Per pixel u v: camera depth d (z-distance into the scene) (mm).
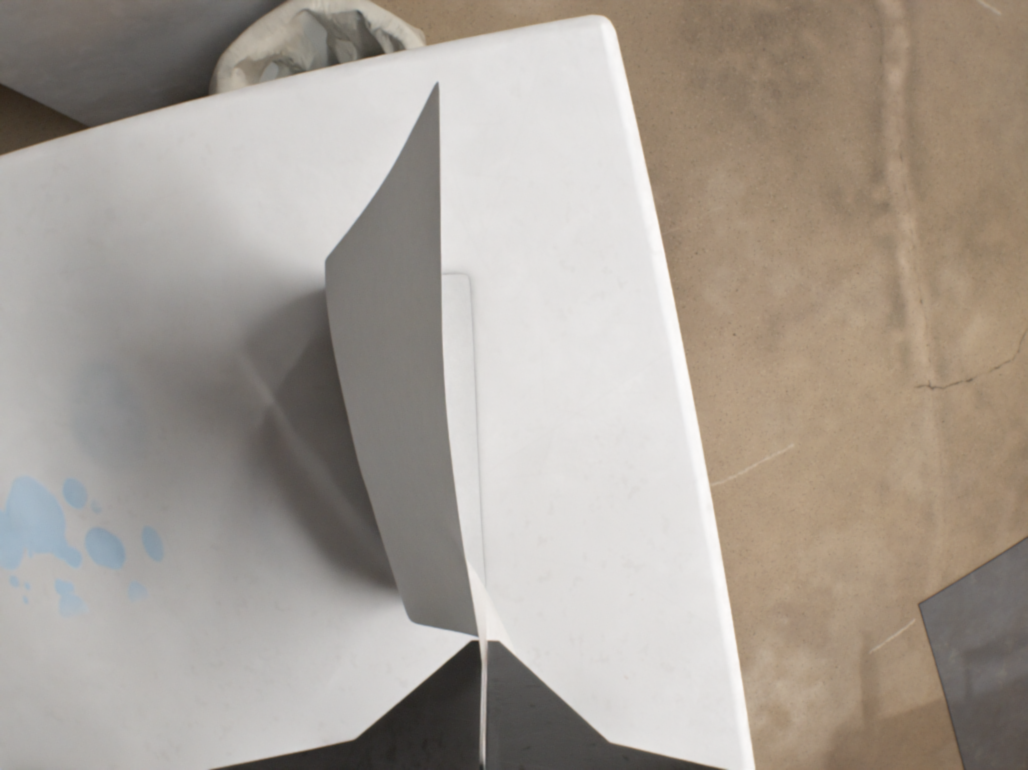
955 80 1211
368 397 187
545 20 1126
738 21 1157
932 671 1371
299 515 267
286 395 260
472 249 261
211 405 258
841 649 1337
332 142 250
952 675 1366
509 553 277
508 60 253
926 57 1199
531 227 262
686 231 1195
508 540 277
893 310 1254
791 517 1286
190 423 258
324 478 266
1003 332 1286
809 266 1226
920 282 1253
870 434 1281
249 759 278
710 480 1259
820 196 1212
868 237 1231
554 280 265
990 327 1282
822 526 1295
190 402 257
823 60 1181
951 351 1278
